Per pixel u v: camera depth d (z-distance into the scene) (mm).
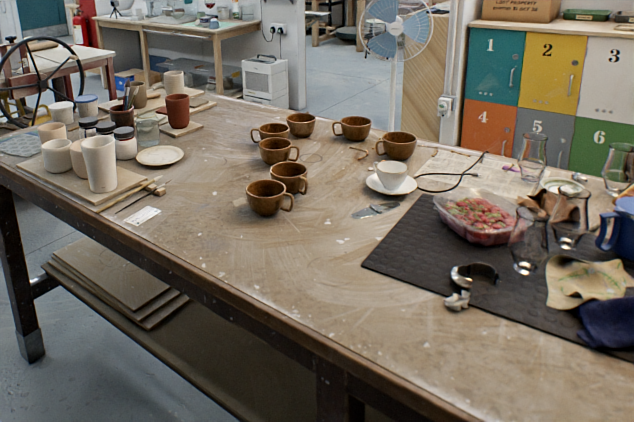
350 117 1751
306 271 1069
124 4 5941
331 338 891
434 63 3304
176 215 1314
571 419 723
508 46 3036
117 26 5435
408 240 1147
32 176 1582
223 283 1048
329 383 930
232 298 1025
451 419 747
